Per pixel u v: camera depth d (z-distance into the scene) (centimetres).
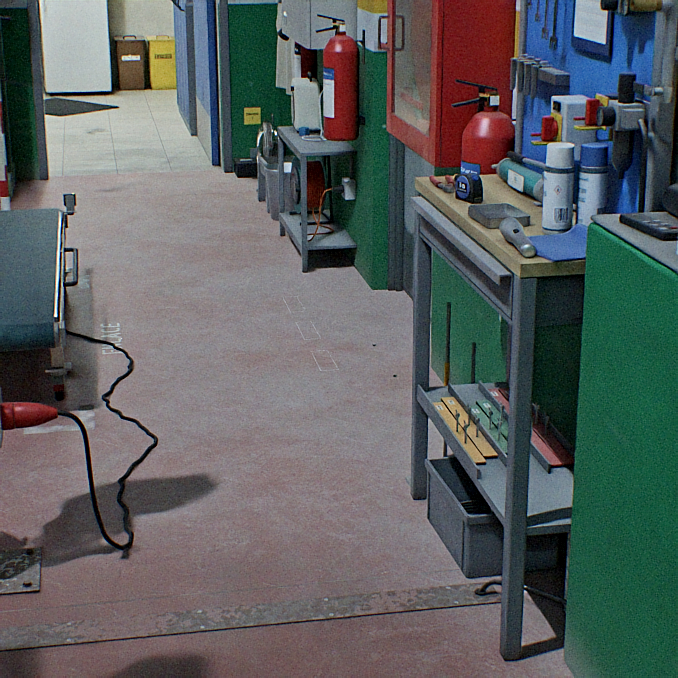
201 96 883.3
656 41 258.8
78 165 842.3
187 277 592.1
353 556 340.4
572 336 332.2
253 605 316.2
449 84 363.0
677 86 264.7
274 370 474.9
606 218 258.1
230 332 516.7
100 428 423.4
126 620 309.8
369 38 546.6
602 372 259.0
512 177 329.8
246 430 421.4
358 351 494.5
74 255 511.4
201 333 515.7
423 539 349.3
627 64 275.8
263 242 651.9
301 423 426.9
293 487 380.5
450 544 340.2
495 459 318.5
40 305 437.2
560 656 295.2
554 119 297.9
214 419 430.4
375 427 423.4
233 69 799.8
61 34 1117.7
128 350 496.5
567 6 307.9
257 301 556.4
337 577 329.9
